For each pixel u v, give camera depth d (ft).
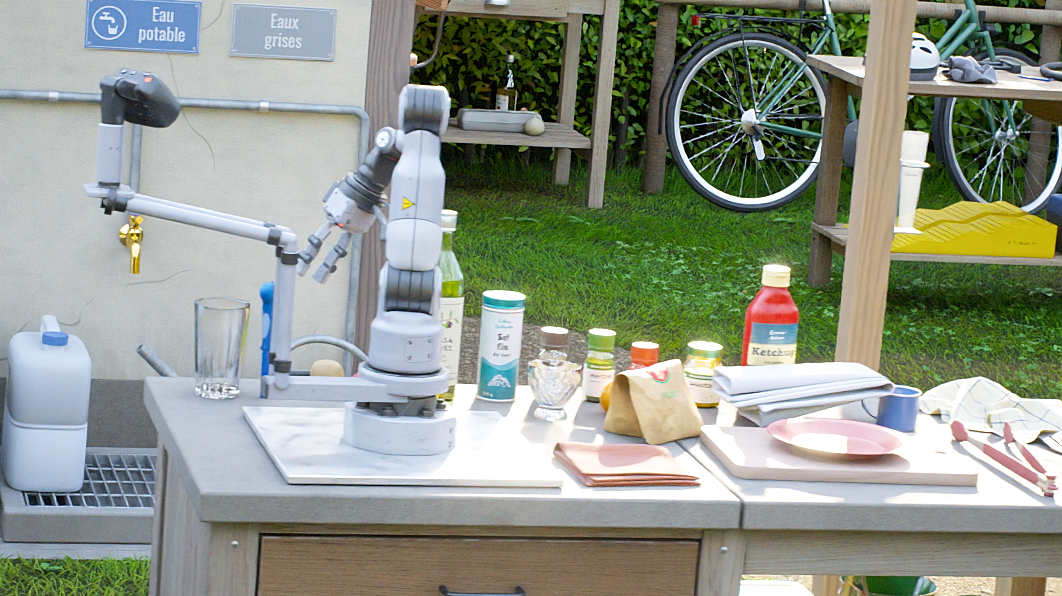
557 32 40.095
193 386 14.020
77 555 20.977
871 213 16.672
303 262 13.702
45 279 22.589
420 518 12.461
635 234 35.528
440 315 14.013
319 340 22.111
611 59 37.015
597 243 34.693
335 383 12.840
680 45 40.349
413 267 12.886
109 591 20.269
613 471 12.922
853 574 13.096
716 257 34.143
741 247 35.206
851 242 16.803
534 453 13.118
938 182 40.587
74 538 21.140
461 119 37.470
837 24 40.561
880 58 16.498
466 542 12.641
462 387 14.447
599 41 37.067
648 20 40.211
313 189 22.924
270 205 22.872
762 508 12.808
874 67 16.540
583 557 12.777
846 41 40.314
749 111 37.784
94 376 22.827
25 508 21.103
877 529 12.953
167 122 12.615
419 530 12.593
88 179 22.510
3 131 22.291
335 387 12.838
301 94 22.753
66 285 22.635
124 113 12.536
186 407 13.608
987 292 33.333
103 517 21.158
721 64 40.073
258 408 13.520
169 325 22.881
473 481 12.626
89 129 22.436
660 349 29.292
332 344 22.158
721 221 37.103
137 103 12.576
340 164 22.933
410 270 12.900
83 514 21.124
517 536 12.742
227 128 22.675
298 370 22.342
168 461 13.925
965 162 41.139
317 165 22.893
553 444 13.482
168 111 12.590
